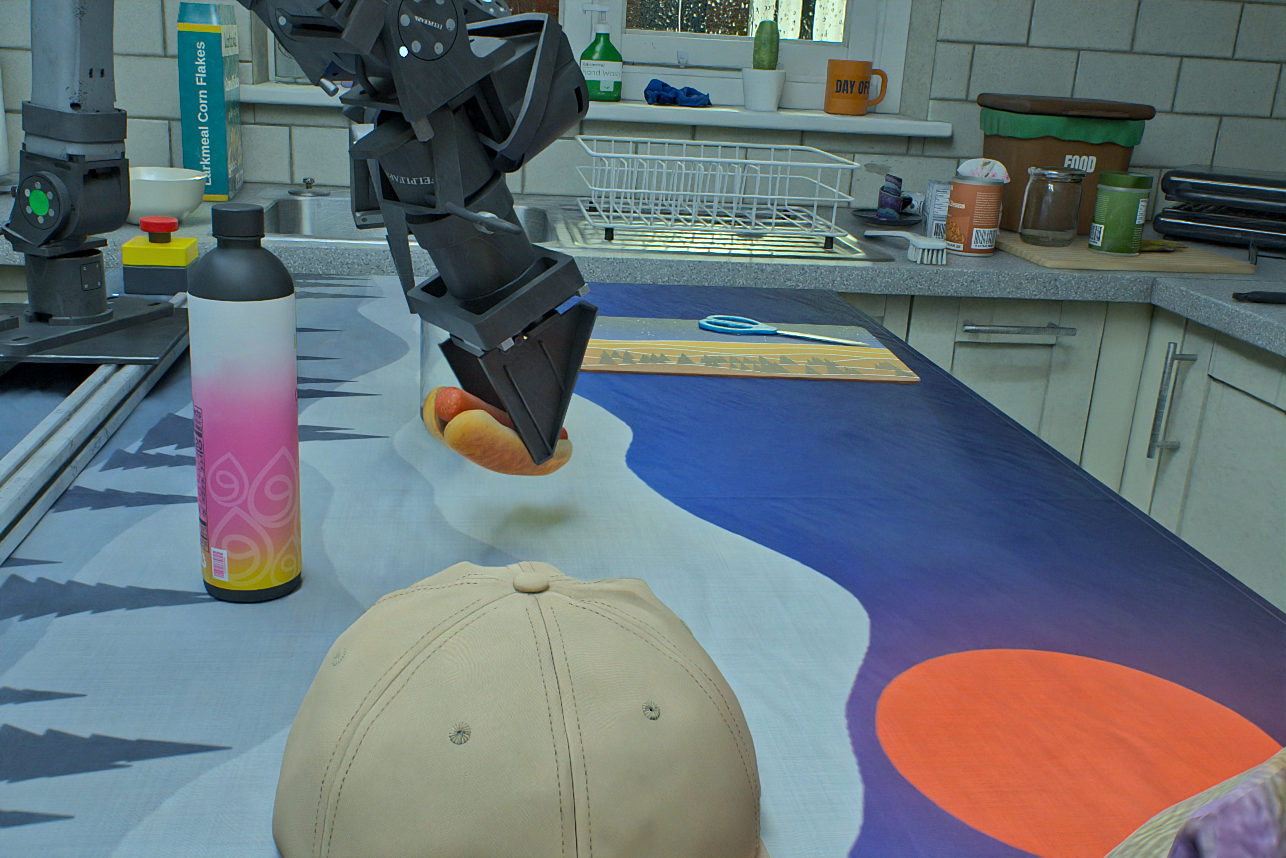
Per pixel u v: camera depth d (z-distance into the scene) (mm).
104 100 1001
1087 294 1762
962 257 1833
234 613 659
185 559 720
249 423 639
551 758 412
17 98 2079
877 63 2388
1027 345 1827
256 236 628
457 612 454
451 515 809
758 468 933
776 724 583
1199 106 2335
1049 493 917
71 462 826
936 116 2279
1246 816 259
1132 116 2067
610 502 848
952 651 665
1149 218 2393
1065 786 548
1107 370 1855
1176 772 564
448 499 836
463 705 419
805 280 1705
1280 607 1552
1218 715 616
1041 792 542
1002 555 798
